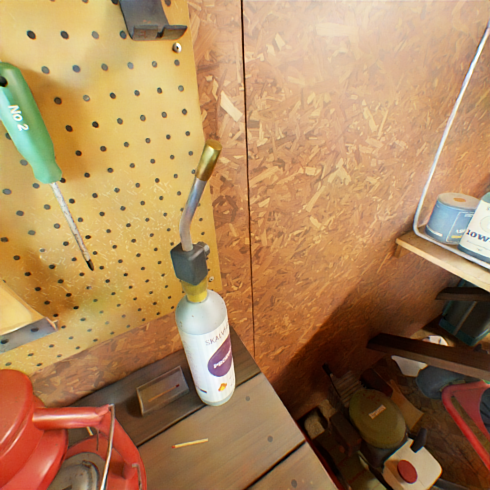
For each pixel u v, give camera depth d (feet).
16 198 0.901
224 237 1.563
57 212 0.984
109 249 1.154
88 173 0.974
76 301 1.190
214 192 1.385
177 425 1.434
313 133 1.528
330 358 3.425
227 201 1.453
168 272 1.373
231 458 1.304
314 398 3.893
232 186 1.423
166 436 1.394
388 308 3.642
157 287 1.383
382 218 2.387
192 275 1.014
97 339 1.345
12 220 0.925
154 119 1.001
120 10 0.810
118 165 1.014
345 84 1.476
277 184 1.574
